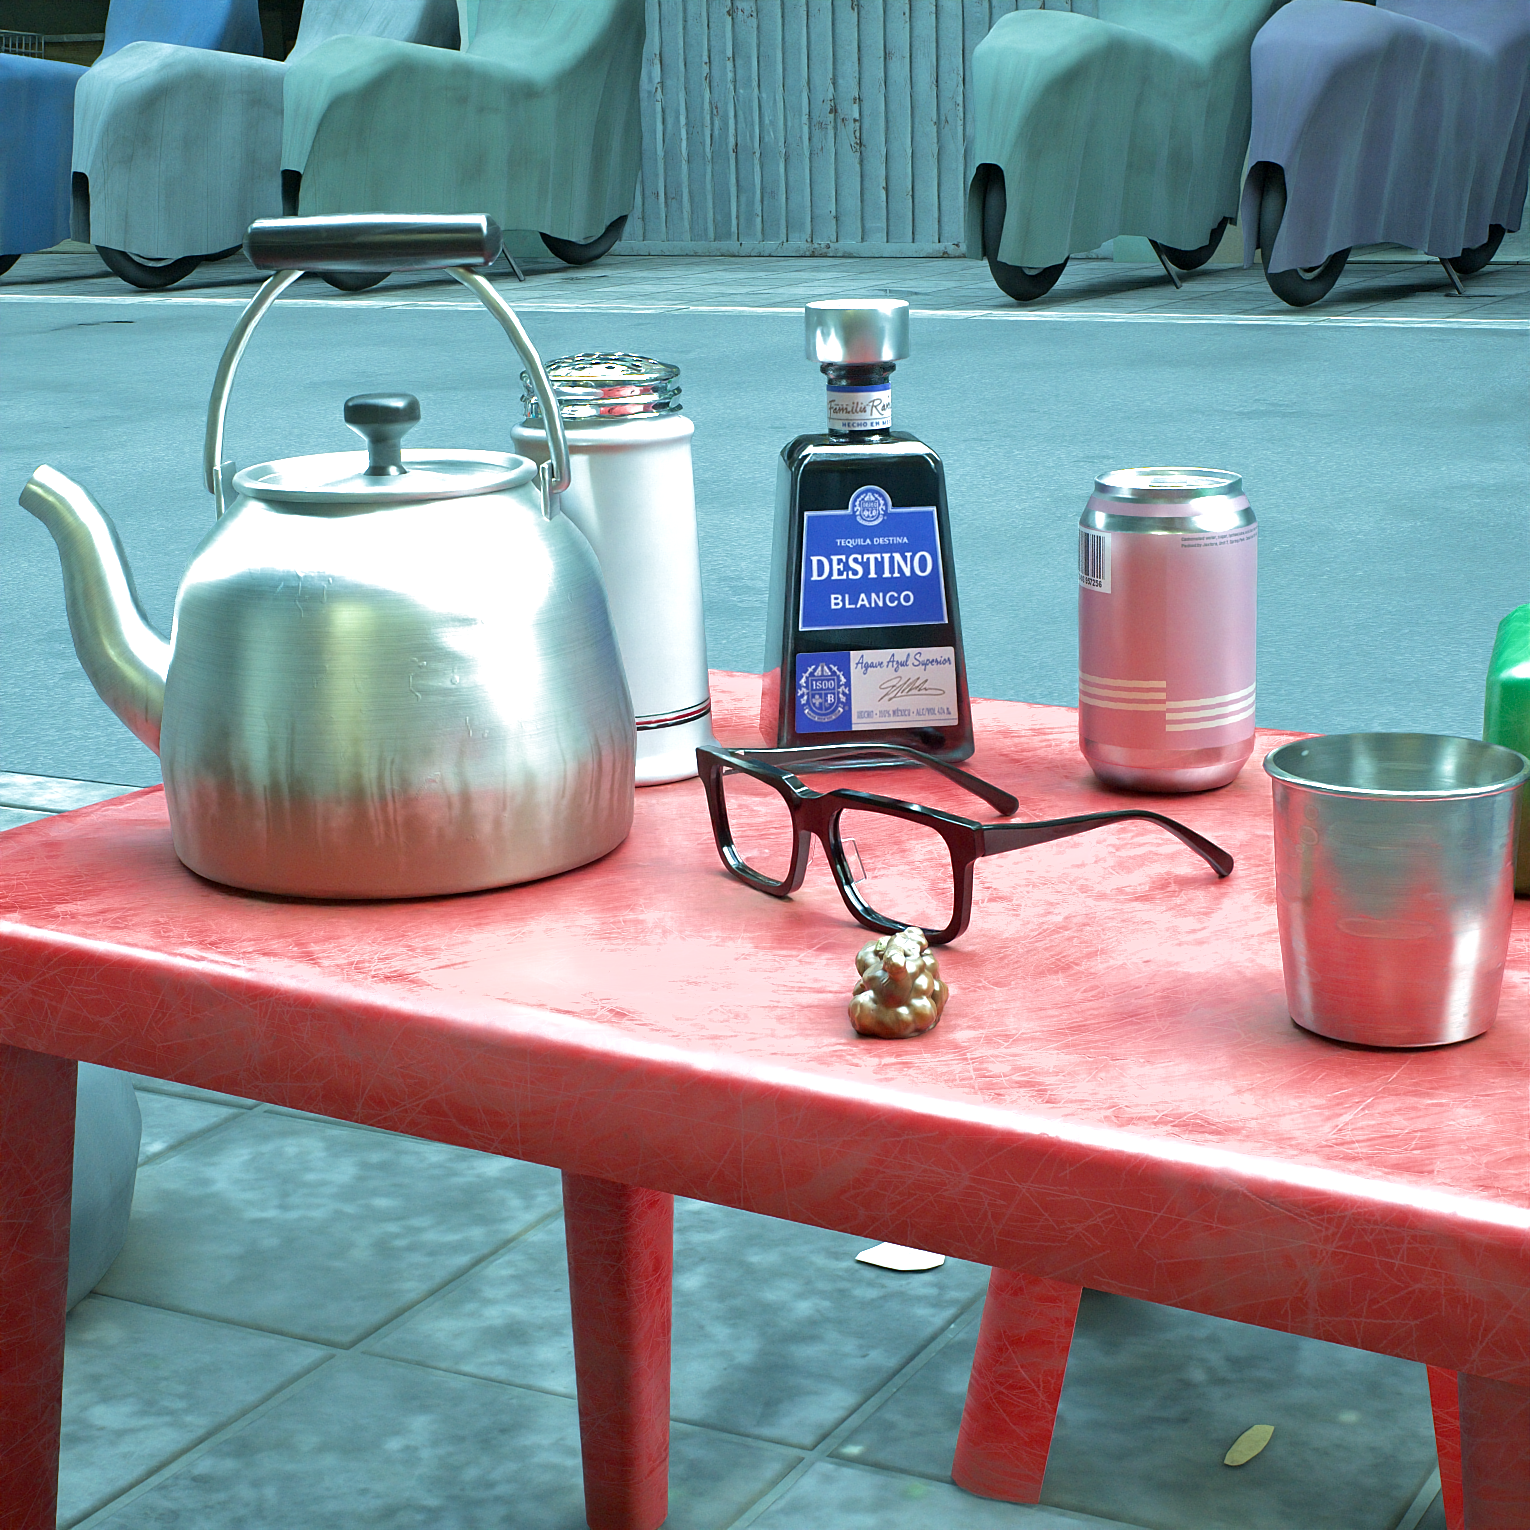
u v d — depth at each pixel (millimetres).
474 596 969
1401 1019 802
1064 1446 1537
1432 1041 805
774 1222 1843
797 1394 1601
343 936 943
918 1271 1762
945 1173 771
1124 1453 1527
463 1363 1658
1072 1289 1461
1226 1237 728
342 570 964
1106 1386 1605
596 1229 1390
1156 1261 740
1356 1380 1603
